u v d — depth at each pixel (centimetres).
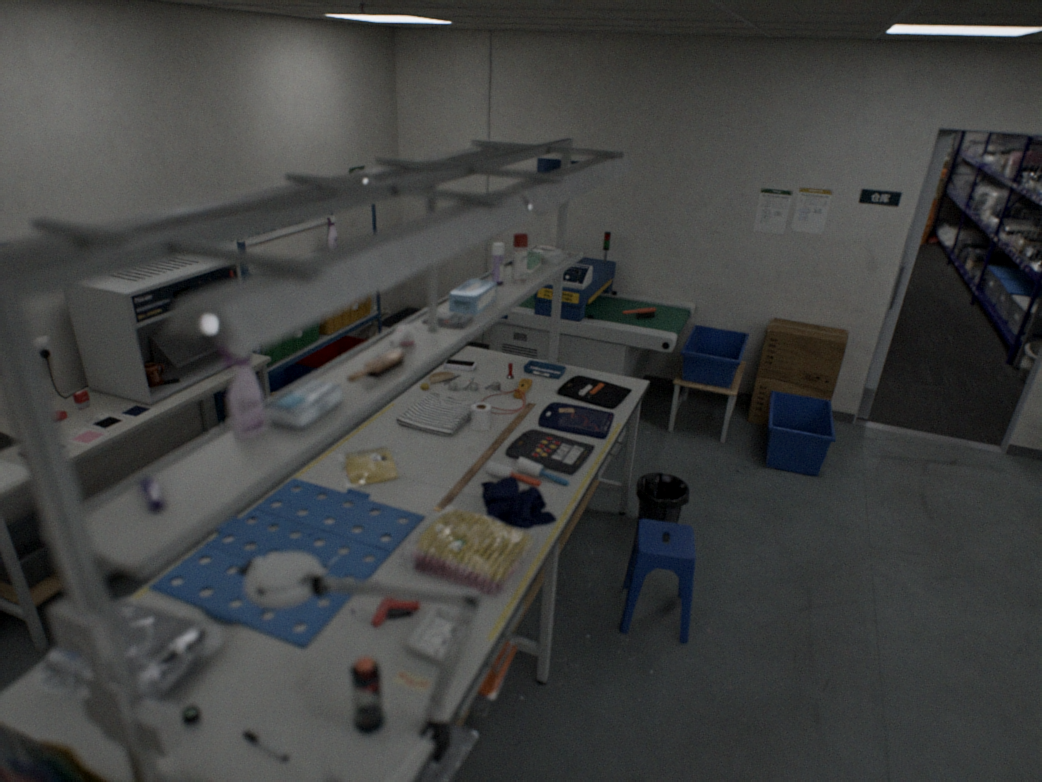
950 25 290.1
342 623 204.2
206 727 171.1
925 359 647.0
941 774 261.1
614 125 501.8
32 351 110.5
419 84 546.0
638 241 528.9
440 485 272.2
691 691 291.5
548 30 483.2
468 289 264.4
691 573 301.4
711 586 351.2
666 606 336.9
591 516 401.8
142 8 340.4
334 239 495.2
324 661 191.1
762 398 506.4
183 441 421.8
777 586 353.1
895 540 392.1
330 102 484.2
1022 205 727.1
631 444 382.6
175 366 369.1
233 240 145.3
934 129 429.8
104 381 338.8
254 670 187.4
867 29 337.3
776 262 496.6
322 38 463.5
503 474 274.7
